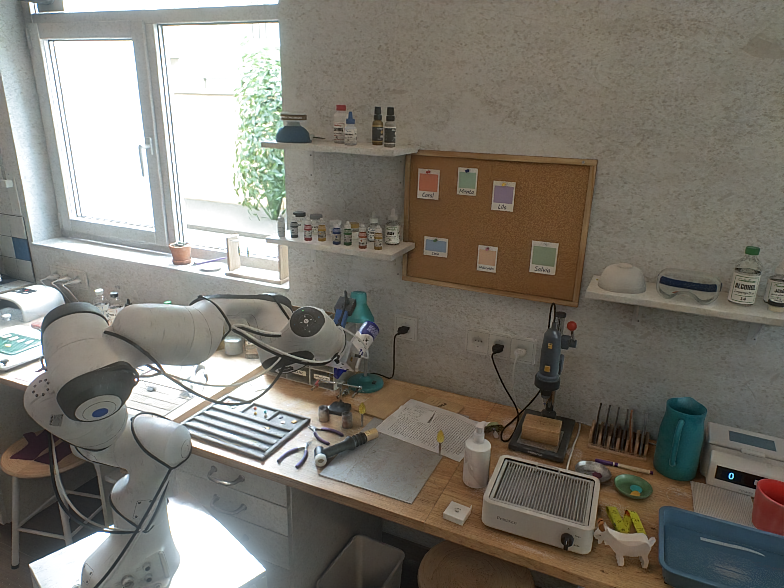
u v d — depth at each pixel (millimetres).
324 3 1762
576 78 1528
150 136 2360
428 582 1559
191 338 1023
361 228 1734
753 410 1577
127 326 959
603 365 1714
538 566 1233
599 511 1384
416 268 1869
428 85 1698
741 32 1357
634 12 1433
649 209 1543
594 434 1689
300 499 1607
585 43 1497
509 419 1772
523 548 1263
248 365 2086
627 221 1574
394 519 1367
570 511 1294
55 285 2569
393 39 1703
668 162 1493
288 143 1734
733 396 1588
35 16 2460
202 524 1479
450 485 1461
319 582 1743
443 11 1622
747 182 1434
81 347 939
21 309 2403
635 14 1434
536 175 1628
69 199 2694
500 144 1658
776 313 1375
